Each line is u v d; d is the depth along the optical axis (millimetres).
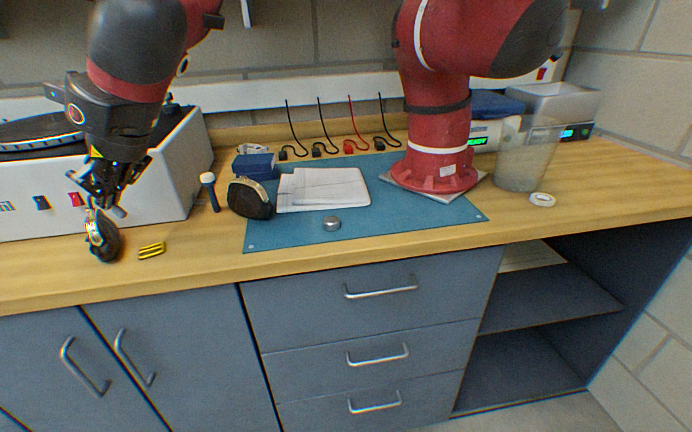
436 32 467
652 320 932
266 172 788
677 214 640
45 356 586
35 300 497
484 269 657
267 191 751
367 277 613
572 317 910
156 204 628
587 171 774
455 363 846
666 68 820
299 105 983
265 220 642
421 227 598
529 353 1215
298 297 611
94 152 422
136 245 593
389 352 766
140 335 597
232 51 918
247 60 937
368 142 1018
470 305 716
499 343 1257
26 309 504
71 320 550
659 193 671
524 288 1002
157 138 619
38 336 557
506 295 981
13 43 827
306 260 544
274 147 1017
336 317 662
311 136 1073
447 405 976
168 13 337
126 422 744
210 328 618
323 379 783
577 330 1109
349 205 670
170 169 607
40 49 843
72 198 588
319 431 930
